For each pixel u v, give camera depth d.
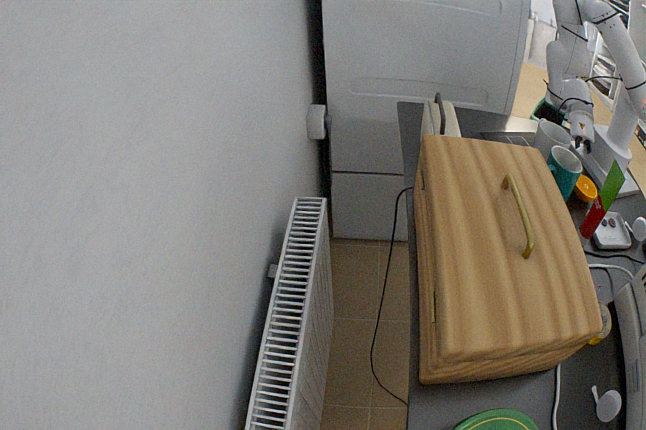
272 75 0.554
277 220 0.666
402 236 1.358
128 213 0.213
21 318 0.097
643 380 0.205
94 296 0.170
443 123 0.500
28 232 0.111
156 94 0.231
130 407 0.187
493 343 0.253
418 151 0.640
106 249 0.186
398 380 0.996
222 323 0.398
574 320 0.250
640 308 0.280
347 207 1.271
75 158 0.149
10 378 0.073
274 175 0.625
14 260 0.098
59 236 0.138
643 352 0.232
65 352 0.130
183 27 0.248
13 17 0.060
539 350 0.259
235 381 0.433
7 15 0.053
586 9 0.364
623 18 1.662
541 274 0.294
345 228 1.360
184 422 0.270
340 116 0.987
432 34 0.749
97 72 0.154
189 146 0.302
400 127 0.699
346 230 1.369
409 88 0.890
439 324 0.295
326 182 1.462
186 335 0.301
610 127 0.521
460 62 0.793
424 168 0.443
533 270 0.299
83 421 0.126
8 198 0.094
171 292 0.277
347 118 0.989
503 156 0.429
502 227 0.342
